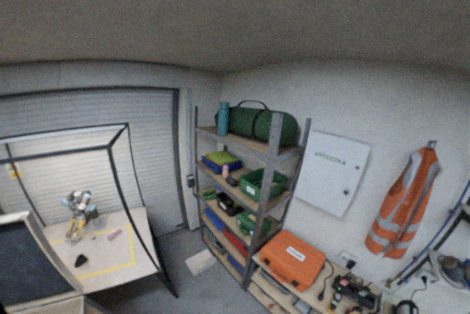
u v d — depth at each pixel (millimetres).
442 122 283
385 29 260
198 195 1480
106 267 527
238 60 1024
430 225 317
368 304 365
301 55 750
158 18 393
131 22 368
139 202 1360
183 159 1537
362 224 644
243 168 1382
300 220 1017
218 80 1549
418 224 352
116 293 686
